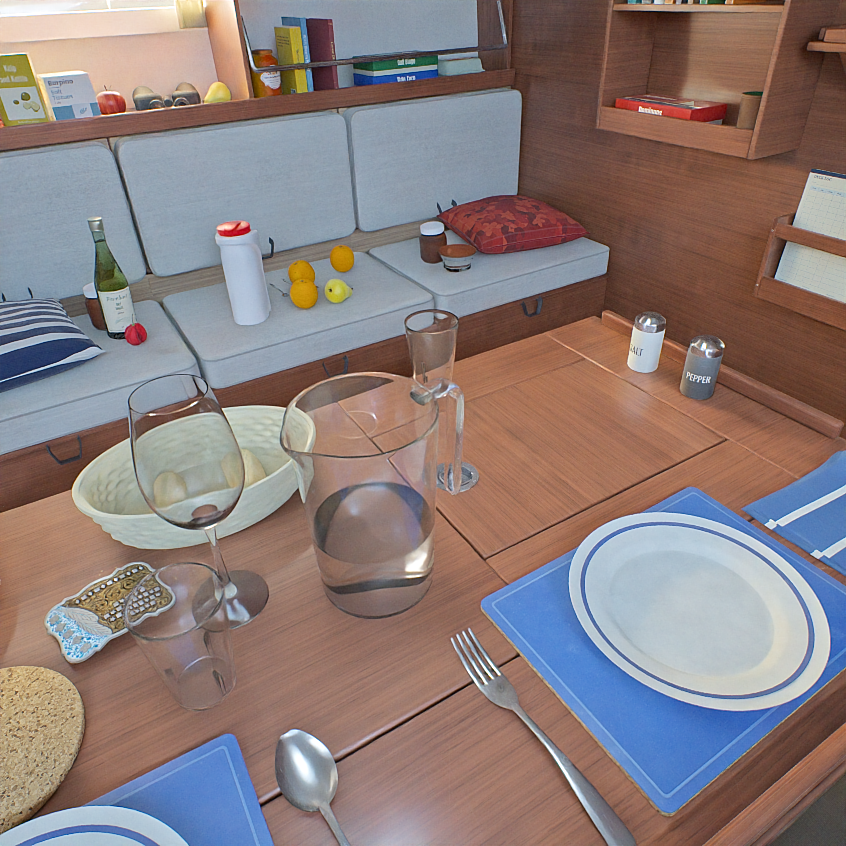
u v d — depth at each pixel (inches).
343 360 70.46
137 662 21.67
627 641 21.00
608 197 81.84
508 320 80.49
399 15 87.15
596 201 83.79
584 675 20.47
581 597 22.19
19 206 64.53
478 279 75.66
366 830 17.17
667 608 22.29
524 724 19.45
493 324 79.49
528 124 90.10
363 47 87.24
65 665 21.67
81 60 75.21
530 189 94.01
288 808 17.67
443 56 91.77
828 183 58.55
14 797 17.76
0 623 23.22
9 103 66.03
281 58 77.99
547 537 25.84
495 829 17.11
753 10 53.48
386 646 21.86
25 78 65.19
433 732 19.32
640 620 21.91
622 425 32.04
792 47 53.33
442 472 29.50
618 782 18.01
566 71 81.23
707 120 63.63
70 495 29.03
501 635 22.07
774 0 57.99
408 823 17.29
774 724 19.01
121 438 61.47
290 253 84.88
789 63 54.05
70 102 67.23
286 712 20.00
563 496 27.83
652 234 77.77
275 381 67.28
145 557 25.69
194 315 69.94
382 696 20.34
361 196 83.29
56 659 21.88
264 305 67.23
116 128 67.78
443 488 28.48
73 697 20.23
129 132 68.56
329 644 22.00
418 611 23.03
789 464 29.10
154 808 17.53
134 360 61.73
